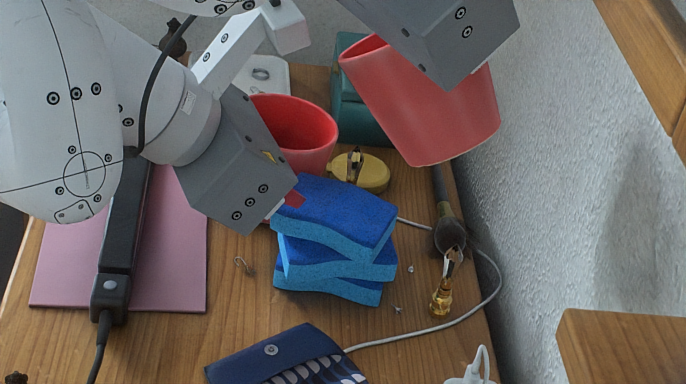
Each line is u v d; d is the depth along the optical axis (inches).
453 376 34.12
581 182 31.45
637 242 26.89
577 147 32.09
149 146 29.46
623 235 27.85
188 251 37.00
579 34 32.86
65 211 25.50
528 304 35.55
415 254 39.13
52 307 33.89
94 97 25.26
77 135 25.08
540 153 35.76
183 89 29.36
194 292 35.29
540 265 34.64
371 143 44.66
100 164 25.67
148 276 35.60
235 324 34.55
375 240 34.31
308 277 35.08
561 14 34.86
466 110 28.18
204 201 29.83
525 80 38.36
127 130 28.80
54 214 25.47
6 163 25.42
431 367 34.31
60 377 31.50
